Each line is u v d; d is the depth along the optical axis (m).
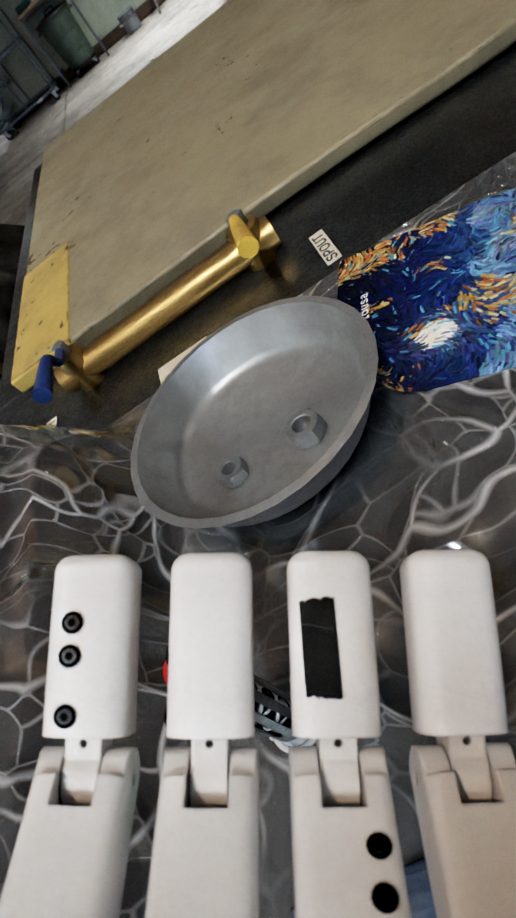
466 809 0.082
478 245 0.351
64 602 0.097
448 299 0.340
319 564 0.097
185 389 0.373
